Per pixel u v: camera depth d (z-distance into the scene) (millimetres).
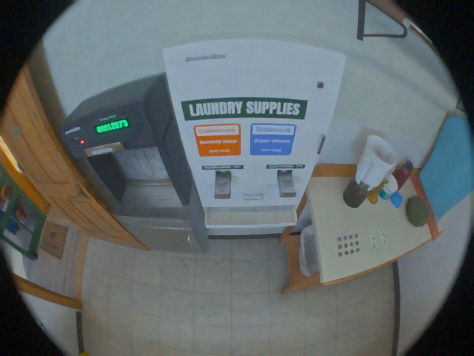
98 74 456
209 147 527
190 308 1243
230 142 513
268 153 544
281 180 607
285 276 1399
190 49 300
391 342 625
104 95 474
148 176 923
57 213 1754
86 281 1252
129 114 427
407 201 783
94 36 312
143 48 425
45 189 834
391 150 558
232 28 403
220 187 599
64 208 1065
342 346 844
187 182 855
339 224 760
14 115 272
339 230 742
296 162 572
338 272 623
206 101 410
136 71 493
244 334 1091
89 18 232
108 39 349
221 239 1637
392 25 225
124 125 454
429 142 630
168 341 1012
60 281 1144
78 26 235
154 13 320
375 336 782
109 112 410
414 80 376
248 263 1493
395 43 287
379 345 677
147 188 951
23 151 489
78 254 1437
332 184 898
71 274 1254
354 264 631
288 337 1035
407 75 377
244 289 1352
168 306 1239
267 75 355
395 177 836
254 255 1535
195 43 290
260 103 414
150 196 945
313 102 400
